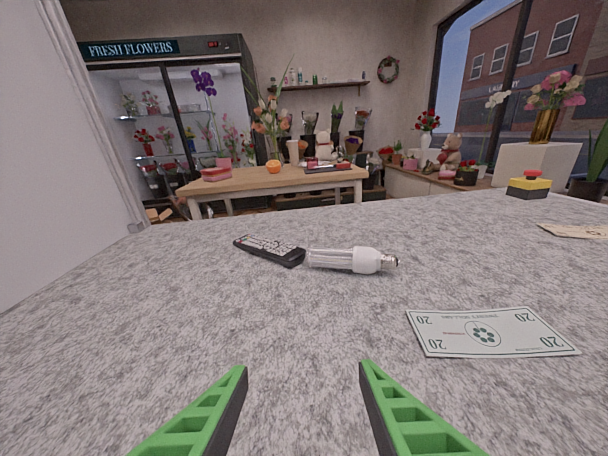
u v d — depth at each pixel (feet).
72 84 1.698
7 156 1.269
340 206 2.378
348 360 0.785
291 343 0.867
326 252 1.264
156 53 7.765
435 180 7.254
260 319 0.994
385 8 9.843
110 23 9.098
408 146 11.924
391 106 11.479
